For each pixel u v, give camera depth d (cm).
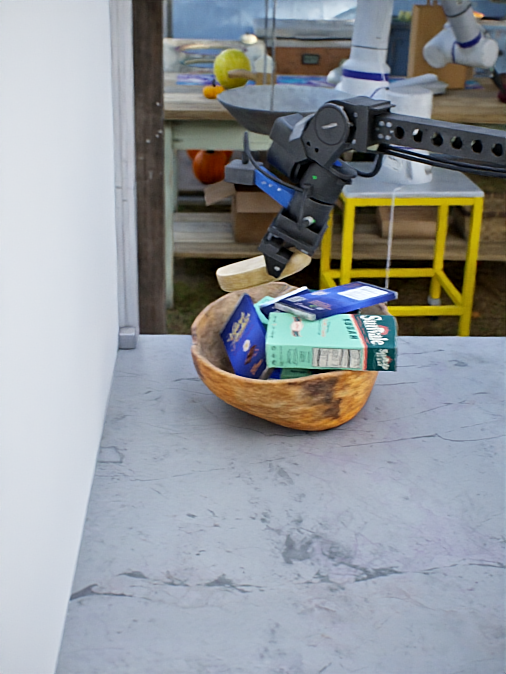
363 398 151.4
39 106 92.7
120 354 173.6
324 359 142.4
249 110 306.8
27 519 87.8
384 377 167.6
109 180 158.5
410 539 126.5
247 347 155.7
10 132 79.3
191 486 136.5
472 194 339.7
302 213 139.2
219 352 163.9
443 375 168.7
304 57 577.5
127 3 157.0
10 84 79.1
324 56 578.9
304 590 117.0
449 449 146.8
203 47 542.8
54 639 103.8
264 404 143.2
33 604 91.1
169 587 117.0
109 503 132.4
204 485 136.8
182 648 107.8
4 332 77.4
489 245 418.1
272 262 144.6
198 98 389.5
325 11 614.4
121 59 160.8
